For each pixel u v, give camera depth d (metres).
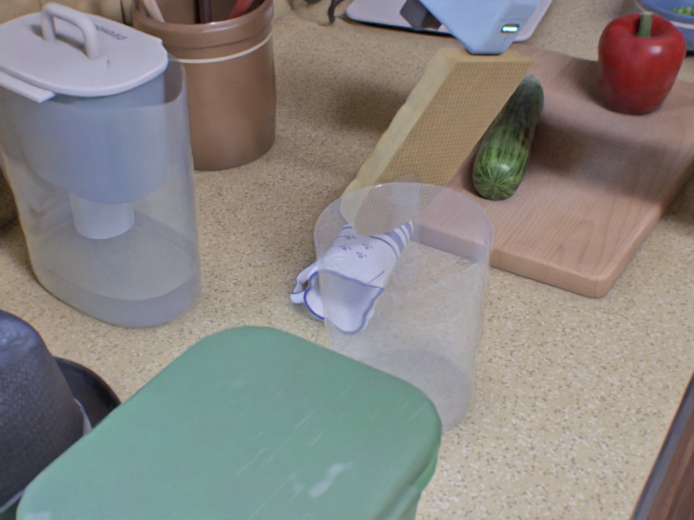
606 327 0.922
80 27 0.847
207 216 1.067
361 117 1.207
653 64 1.091
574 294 0.957
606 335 0.914
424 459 0.565
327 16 1.410
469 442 0.825
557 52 1.265
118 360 0.908
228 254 1.018
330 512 0.537
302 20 1.403
